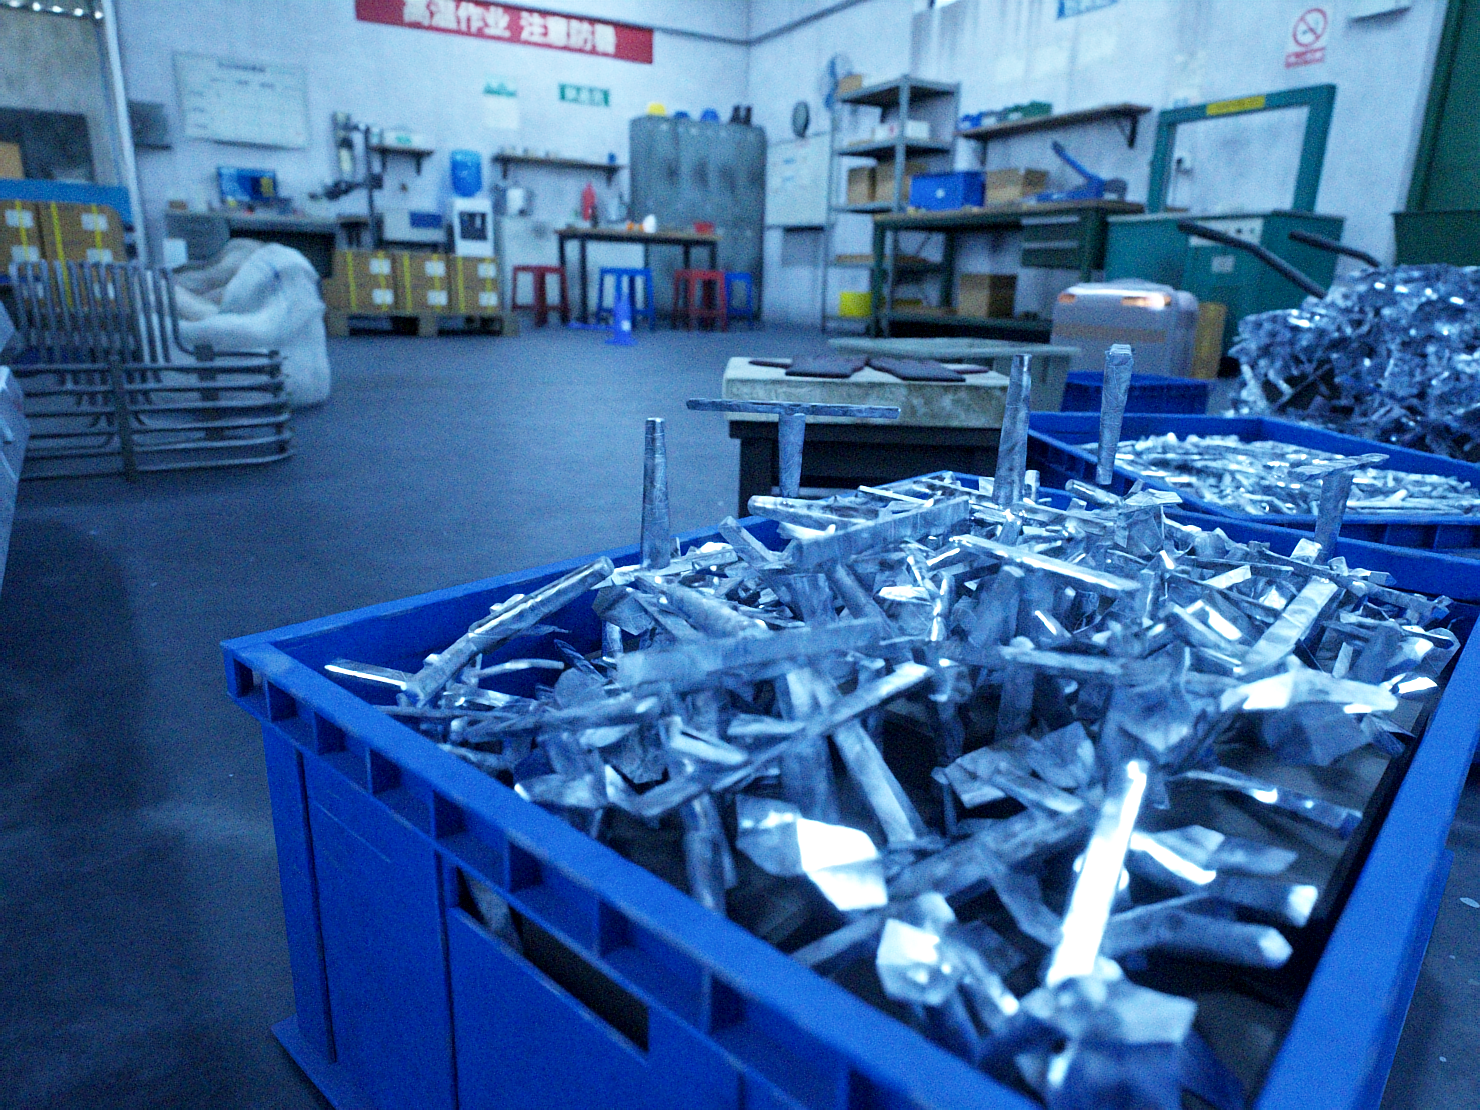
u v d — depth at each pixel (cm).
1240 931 24.6
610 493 168.2
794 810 30.0
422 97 801.6
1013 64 638.4
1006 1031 22.9
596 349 510.8
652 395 313.9
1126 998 21.3
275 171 750.4
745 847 28.0
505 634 42.0
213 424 170.7
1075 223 518.0
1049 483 104.7
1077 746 32.0
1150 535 52.3
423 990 35.3
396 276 565.3
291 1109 42.8
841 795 36.5
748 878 31.2
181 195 719.7
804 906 30.0
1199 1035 27.6
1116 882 26.8
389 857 35.7
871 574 40.0
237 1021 47.7
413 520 145.5
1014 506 47.6
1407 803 30.4
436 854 32.7
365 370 364.0
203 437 196.7
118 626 99.2
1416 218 206.9
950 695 35.0
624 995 28.9
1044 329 545.3
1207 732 30.1
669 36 888.1
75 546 126.6
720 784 28.0
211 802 67.2
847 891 24.6
